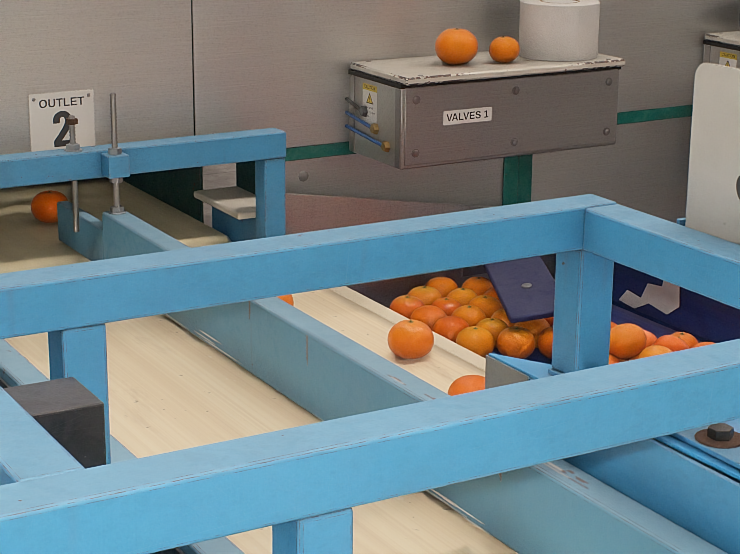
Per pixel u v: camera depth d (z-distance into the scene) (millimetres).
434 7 2685
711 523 1330
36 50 2367
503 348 2406
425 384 1677
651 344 2391
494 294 2606
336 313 2238
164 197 2842
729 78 1325
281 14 2549
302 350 1854
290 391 1895
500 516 1534
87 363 1248
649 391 1016
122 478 864
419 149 2536
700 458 1341
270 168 2488
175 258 1277
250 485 886
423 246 1374
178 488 864
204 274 1277
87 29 2398
